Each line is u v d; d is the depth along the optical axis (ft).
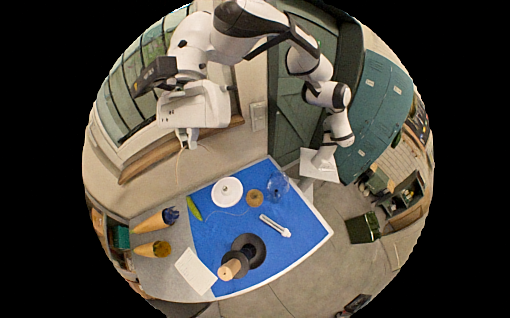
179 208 1.608
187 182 1.757
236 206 1.625
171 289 0.625
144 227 1.094
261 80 1.158
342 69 2.020
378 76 1.210
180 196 1.769
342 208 3.768
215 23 0.194
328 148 1.979
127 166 0.985
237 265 0.529
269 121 1.692
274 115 1.647
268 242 1.256
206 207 1.625
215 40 0.322
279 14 0.183
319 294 1.729
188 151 1.364
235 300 1.881
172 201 1.696
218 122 0.448
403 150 1.945
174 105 0.476
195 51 0.316
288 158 4.978
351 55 1.423
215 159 1.746
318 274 2.307
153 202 1.564
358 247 2.537
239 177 1.994
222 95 0.432
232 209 1.595
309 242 1.194
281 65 1.763
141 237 1.119
